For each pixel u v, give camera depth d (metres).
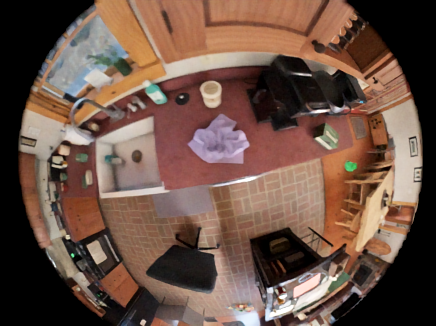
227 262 1.451
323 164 1.577
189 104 0.695
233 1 0.078
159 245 1.471
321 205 1.519
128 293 0.847
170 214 1.515
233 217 1.520
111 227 1.476
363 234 0.735
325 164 1.577
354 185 1.537
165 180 0.657
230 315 1.245
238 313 1.257
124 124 0.701
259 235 1.493
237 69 0.623
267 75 0.435
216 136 0.643
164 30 0.128
